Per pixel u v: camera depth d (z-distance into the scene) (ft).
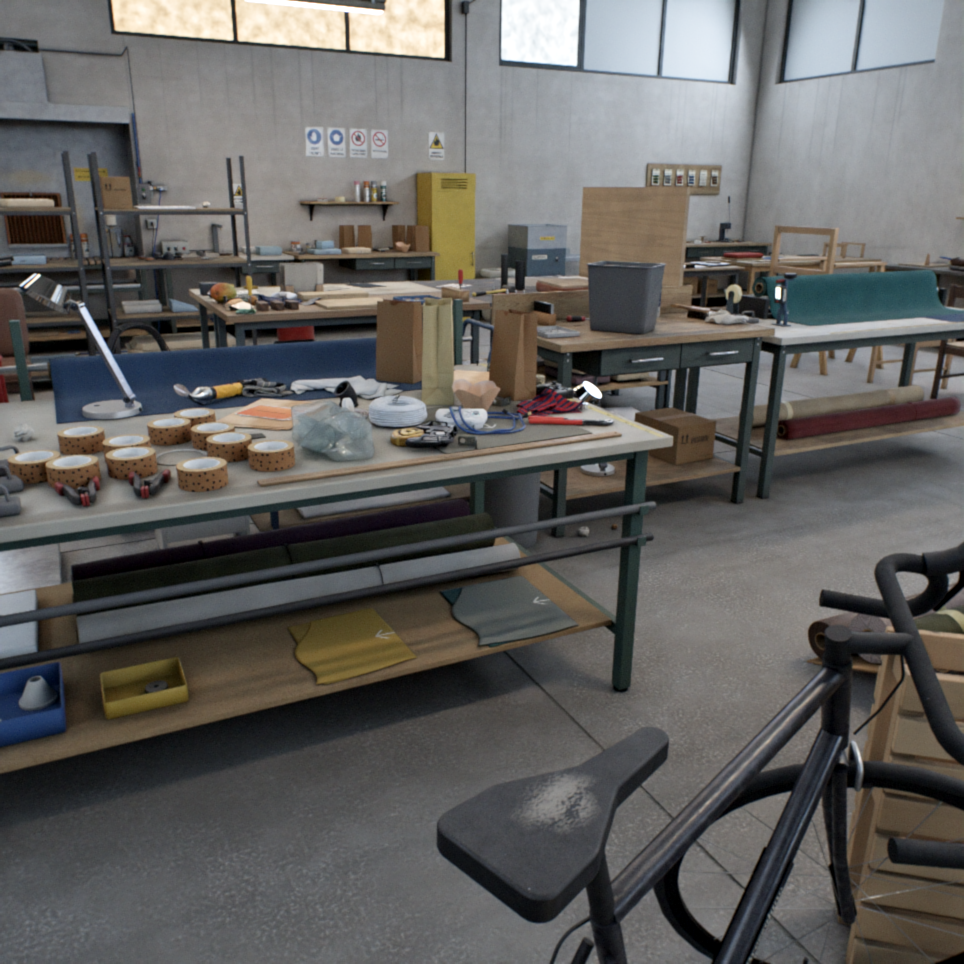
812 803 4.214
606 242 21.957
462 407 8.953
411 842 6.846
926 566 4.519
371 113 31.247
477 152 33.460
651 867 3.070
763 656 9.661
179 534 11.333
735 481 14.331
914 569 4.528
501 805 2.544
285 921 6.094
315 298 17.033
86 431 7.491
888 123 32.818
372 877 6.493
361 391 9.352
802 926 6.102
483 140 33.425
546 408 8.758
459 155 33.174
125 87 27.602
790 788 4.614
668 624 10.353
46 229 26.975
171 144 28.665
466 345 28.886
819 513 14.019
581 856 2.354
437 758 7.862
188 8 28.040
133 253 27.990
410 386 9.895
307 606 6.918
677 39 36.272
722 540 12.881
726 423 16.225
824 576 11.705
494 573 9.822
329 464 7.081
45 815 7.093
